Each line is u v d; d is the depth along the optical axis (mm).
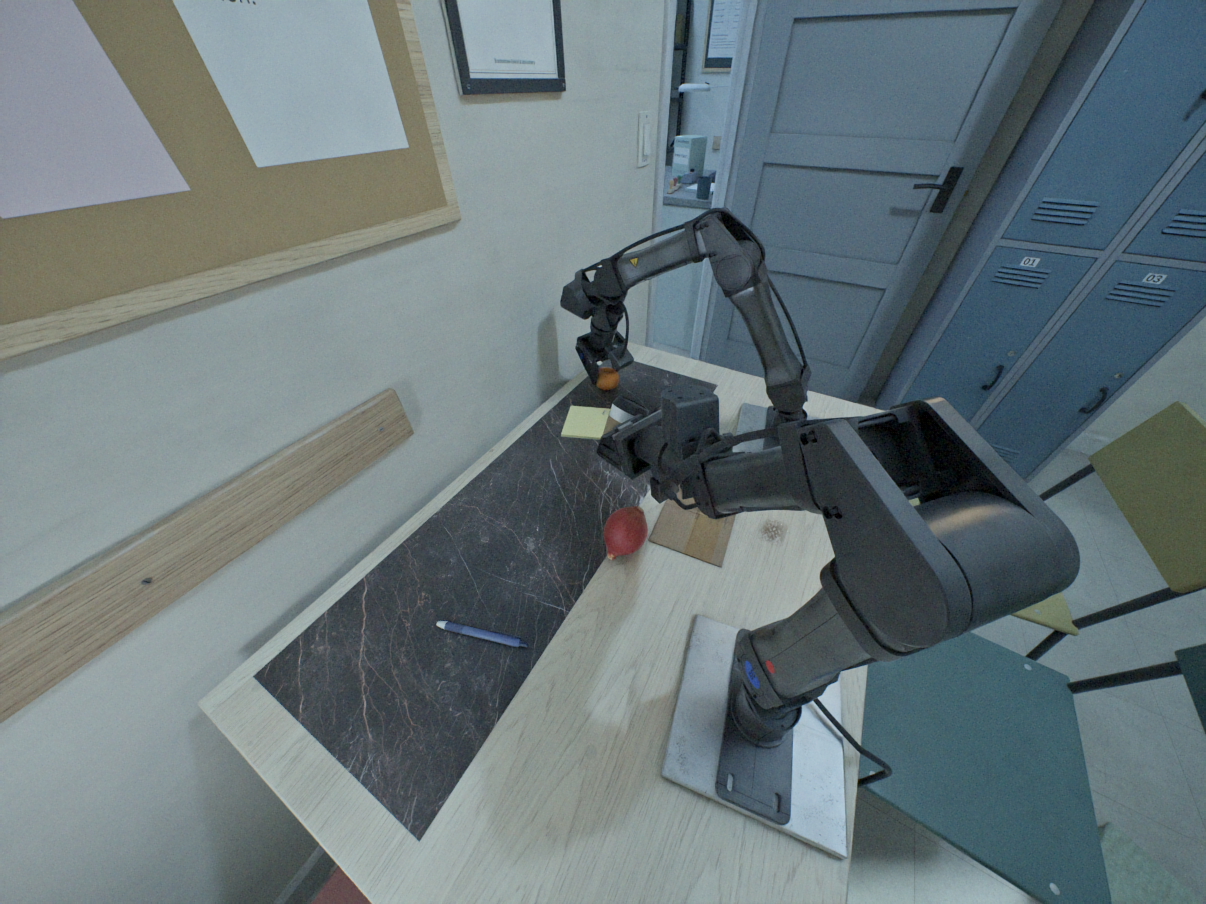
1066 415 1489
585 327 1106
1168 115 1016
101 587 410
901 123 1478
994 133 1379
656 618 578
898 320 1847
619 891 384
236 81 376
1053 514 198
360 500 663
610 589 611
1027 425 1569
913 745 697
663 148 1124
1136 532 803
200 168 375
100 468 393
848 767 453
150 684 490
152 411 412
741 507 373
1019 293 1352
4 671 371
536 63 671
